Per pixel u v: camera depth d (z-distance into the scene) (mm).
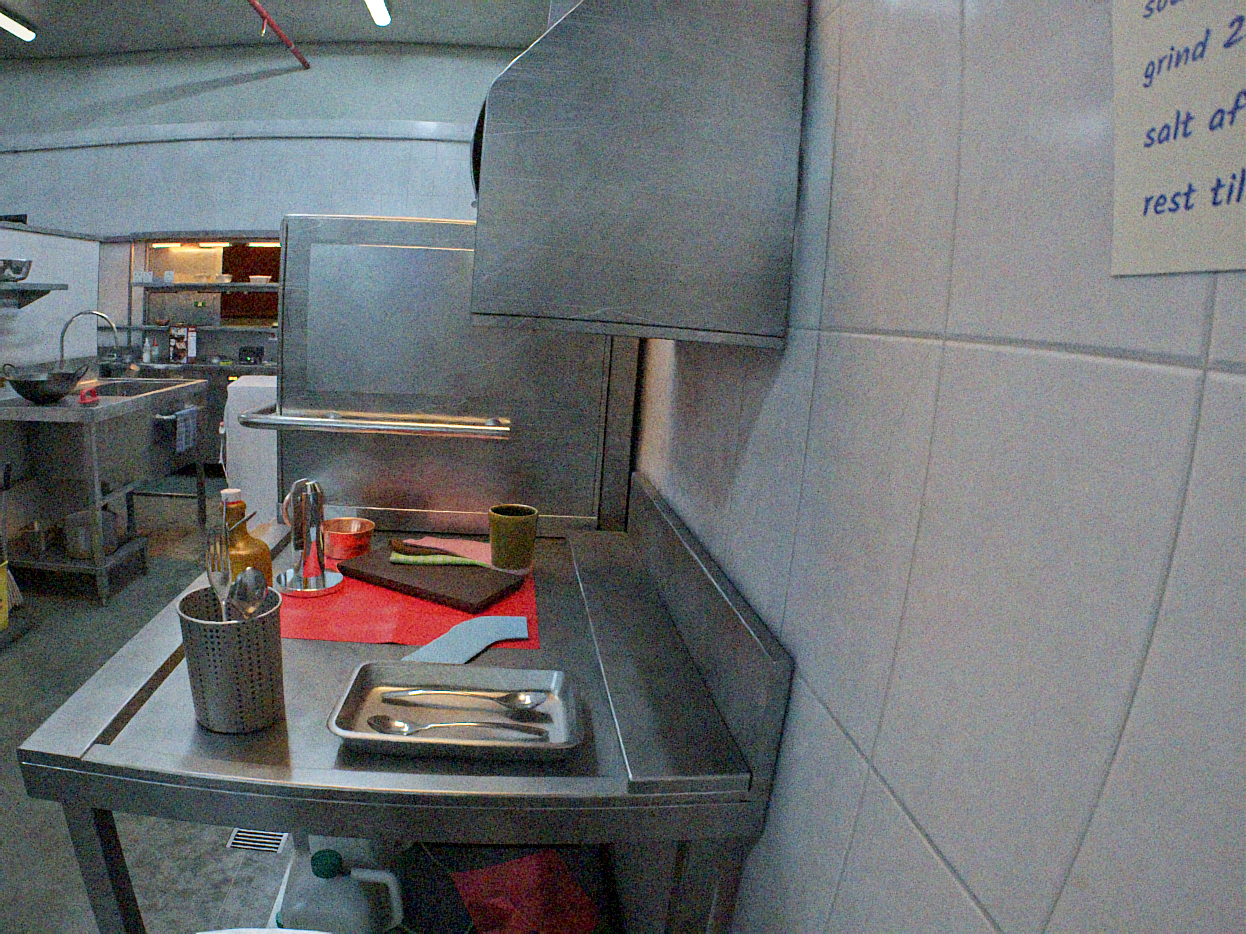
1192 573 237
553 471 1422
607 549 1311
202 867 1461
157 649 795
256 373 4910
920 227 453
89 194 4918
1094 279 296
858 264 546
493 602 1097
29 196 4823
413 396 1355
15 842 1374
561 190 633
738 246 665
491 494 1415
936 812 398
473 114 5263
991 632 368
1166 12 233
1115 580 280
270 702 700
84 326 3469
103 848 605
